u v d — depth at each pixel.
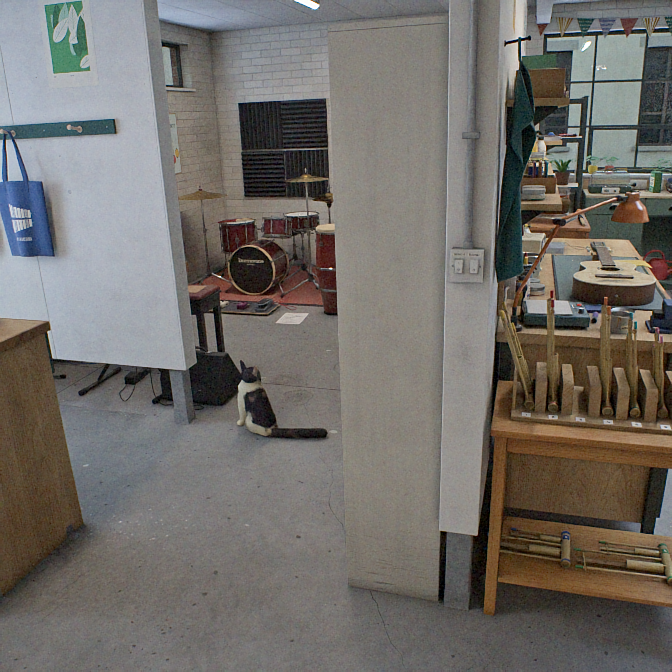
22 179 3.269
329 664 1.903
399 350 1.875
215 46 6.700
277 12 5.629
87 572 2.341
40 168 3.213
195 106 6.503
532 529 2.238
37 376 2.336
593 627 1.992
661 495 2.259
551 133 3.820
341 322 1.901
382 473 2.034
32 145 3.182
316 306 5.604
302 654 1.944
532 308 2.235
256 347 4.647
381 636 2.002
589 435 1.775
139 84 2.900
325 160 6.714
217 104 6.908
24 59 3.034
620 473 2.261
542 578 1.996
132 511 2.714
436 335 1.825
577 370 2.186
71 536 2.550
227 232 6.399
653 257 6.007
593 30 5.634
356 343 1.909
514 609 2.086
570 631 1.982
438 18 1.549
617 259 3.128
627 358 1.906
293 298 5.866
